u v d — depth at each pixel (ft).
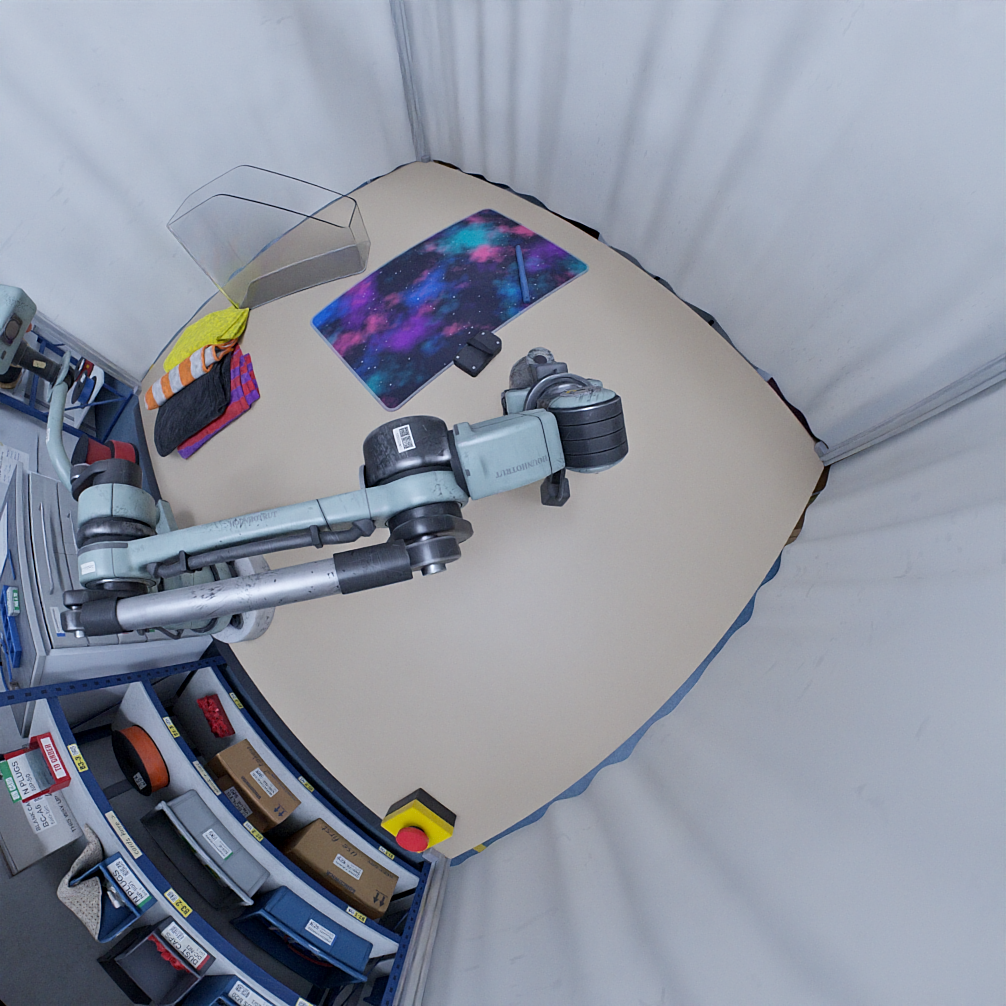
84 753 1.135
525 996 0.249
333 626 1.370
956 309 0.427
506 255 1.767
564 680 1.347
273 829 2.757
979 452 0.420
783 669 0.912
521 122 1.328
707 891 0.387
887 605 0.626
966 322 0.407
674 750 1.036
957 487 0.508
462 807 1.205
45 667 0.854
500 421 0.652
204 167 0.913
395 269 1.744
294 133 1.176
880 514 0.915
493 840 3.329
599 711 1.318
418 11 0.627
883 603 0.646
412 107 1.477
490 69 0.992
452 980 0.342
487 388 1.590
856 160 0.401
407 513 0.578
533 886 0.750
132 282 1.073
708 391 1.618
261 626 1.282
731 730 0.910
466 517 1.474
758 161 0.730
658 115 0.847
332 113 1.211
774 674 0.932
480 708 1.317
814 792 0.429
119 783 1.318
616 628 1.392
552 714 1.315
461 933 0.582
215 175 1.029
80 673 1.297
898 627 0.548
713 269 1.429
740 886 0.335
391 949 1.390
